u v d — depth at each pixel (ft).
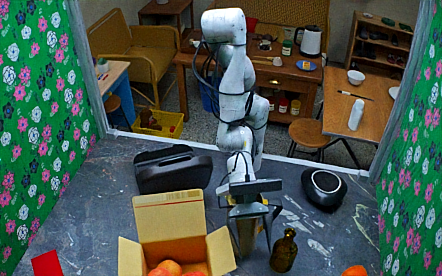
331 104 6.063
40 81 3.693
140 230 3.315
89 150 5.071
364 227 3.927
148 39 10.255
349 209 4.125
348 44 11.099
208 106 9.854
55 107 4.074
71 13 3.849
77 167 4.833
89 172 4.816
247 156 3.115
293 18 10.921
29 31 3.304
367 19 9.646
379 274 3.490
